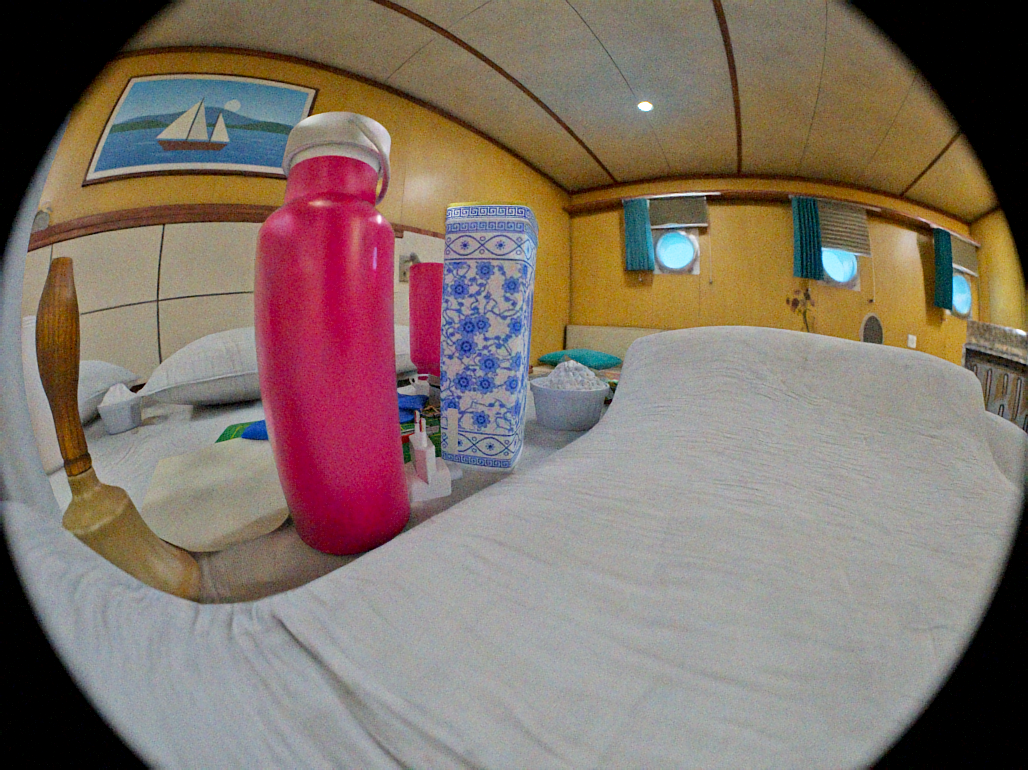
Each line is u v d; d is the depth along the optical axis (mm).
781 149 930
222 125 440
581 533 98
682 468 141
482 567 86
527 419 364
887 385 126
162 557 62
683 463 147
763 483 113
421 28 537
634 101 982
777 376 196
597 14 458
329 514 115
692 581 65
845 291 1119
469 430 219
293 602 65
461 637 59
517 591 74
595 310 2366
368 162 107
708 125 1006
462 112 1182
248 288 648
